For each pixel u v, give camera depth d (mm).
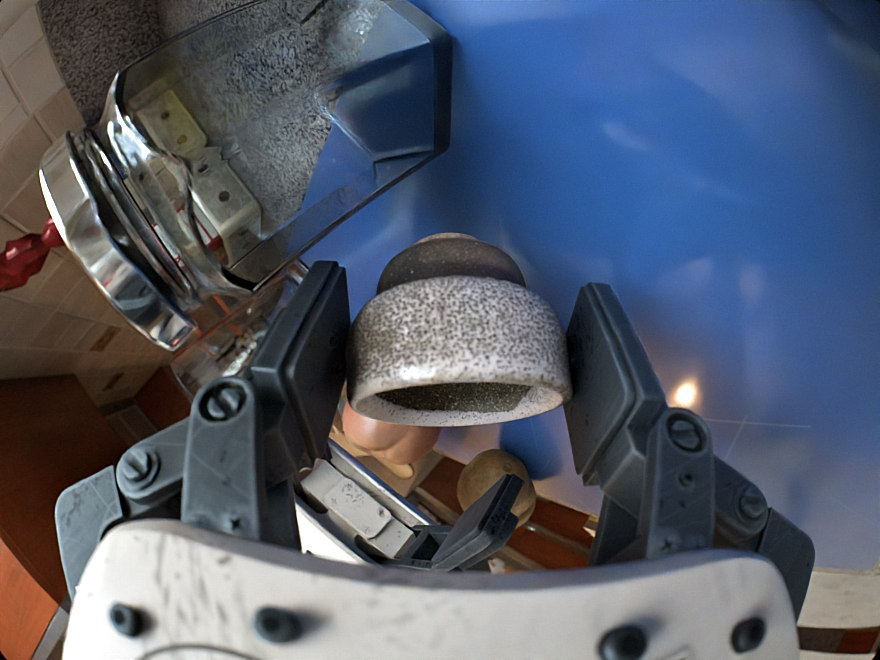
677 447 52
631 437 60
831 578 135
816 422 68
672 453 51
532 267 126
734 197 59
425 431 277
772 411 83
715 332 86
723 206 63
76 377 600
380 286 98
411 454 275
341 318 90
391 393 107
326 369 81
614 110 67
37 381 410
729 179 58
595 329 78
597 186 85
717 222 67
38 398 386
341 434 2055
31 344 351
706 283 79
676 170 66
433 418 113
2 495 164
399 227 167
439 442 470
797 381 70
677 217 74
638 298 101
